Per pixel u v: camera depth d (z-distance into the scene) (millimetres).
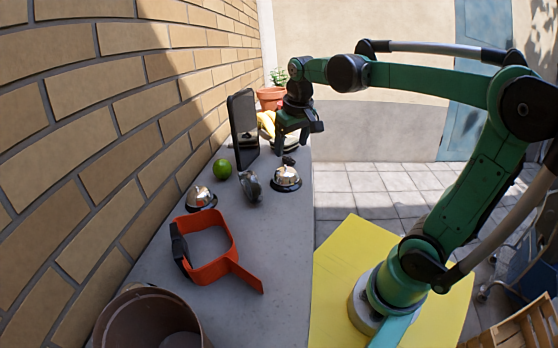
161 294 185
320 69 264
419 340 200
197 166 615
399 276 205
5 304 71
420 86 168
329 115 1676
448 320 205
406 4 1057
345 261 404
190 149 575
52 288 151
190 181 574
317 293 347
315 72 275
